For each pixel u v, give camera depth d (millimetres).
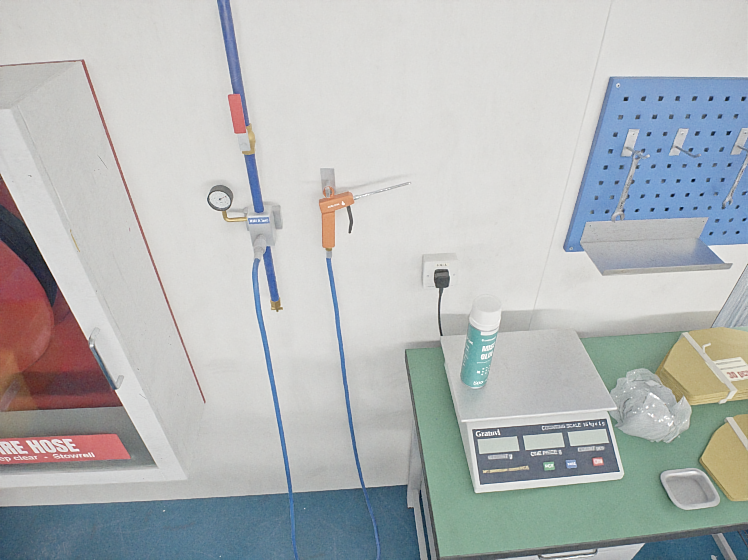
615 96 951
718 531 969
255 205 1009
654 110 975
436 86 936
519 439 1044
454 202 1104
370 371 1451
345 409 1560
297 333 1328
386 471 1822
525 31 882
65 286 849
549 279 1273
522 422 1062
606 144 1016
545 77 939
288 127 965
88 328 916
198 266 1162
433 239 1165
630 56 923
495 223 1149
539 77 938
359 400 1535
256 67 888
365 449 1716
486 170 1059
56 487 1743
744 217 1165
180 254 1137
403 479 1870
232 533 1747
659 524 961
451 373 1148
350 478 1836
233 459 1697
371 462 1774
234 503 1836
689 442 1108
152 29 833
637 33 896
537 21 873
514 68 924
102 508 1814
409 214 1116
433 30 871
